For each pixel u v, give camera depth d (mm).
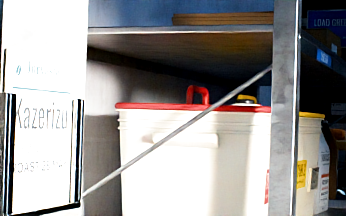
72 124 438
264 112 1201
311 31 2144
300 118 1536
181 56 1533
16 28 383
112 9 1547
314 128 1677
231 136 1211
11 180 369
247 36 1145
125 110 1262
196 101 2088
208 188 1225
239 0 2498
